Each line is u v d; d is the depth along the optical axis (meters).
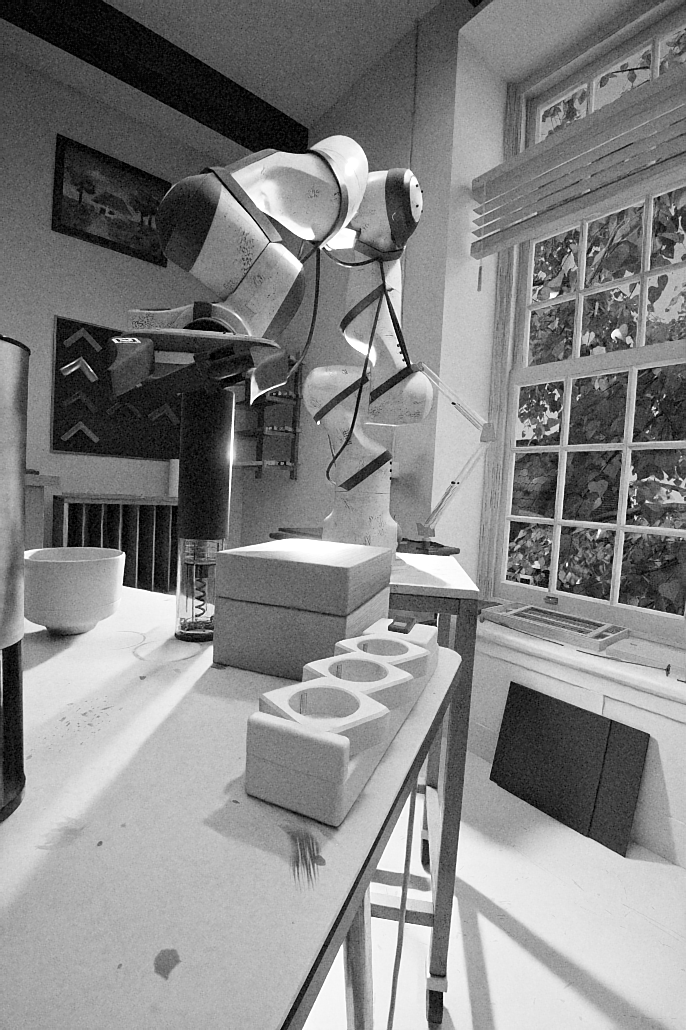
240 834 0.203
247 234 0.491
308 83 2.147
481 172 1.800
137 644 0.435
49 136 2.171
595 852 1.136
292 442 2.490
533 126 1.888
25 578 0.420
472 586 0.720
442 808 0.732
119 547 2.261
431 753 1.069
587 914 0.955
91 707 0.309
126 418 2.499
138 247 2.467
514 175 1.627
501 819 1.248
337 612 0.359
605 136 1.375
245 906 0.167
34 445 2.251
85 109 2.256
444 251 1.713
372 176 0.745
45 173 2.177
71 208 2.251
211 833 0.203
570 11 1.551
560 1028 0.731
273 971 0.144
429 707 0.339
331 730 0.219
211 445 0.441
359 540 0.849
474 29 1.647
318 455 2.339
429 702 0.348
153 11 1.817
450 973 0.821
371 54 1.977
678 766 1.107
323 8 1.783
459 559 1.896
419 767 0.284
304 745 0.214
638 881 1.046
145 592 0.641
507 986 0.800
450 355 1.759
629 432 1.570
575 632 1.458
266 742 0.223
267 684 0.364
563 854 1.126
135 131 2.413
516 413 1.918
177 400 2.668
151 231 2.501
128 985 0.136
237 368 0.294
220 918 0.161
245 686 0.358
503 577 1.955
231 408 0.456
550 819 1.255
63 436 2.295
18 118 2.086
